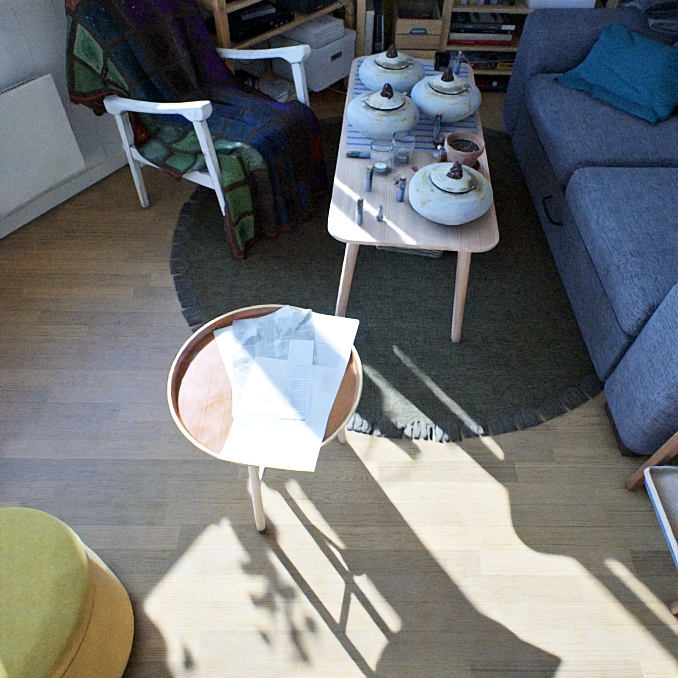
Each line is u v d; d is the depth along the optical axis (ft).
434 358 6.257
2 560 3.499
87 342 6.299
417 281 7.044
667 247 5.465
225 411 4.112
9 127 6.526
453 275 7.131
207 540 4.904
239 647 4.374
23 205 7.472
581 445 5.603
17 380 5.944
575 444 5.609
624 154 6.574
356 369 4.371
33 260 7.139
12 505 5.064
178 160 6.649
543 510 5.155
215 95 7.204
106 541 4.877
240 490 5.209
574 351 6.371
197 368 4.358
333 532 4.976
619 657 4.393
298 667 4.296
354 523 5.034
